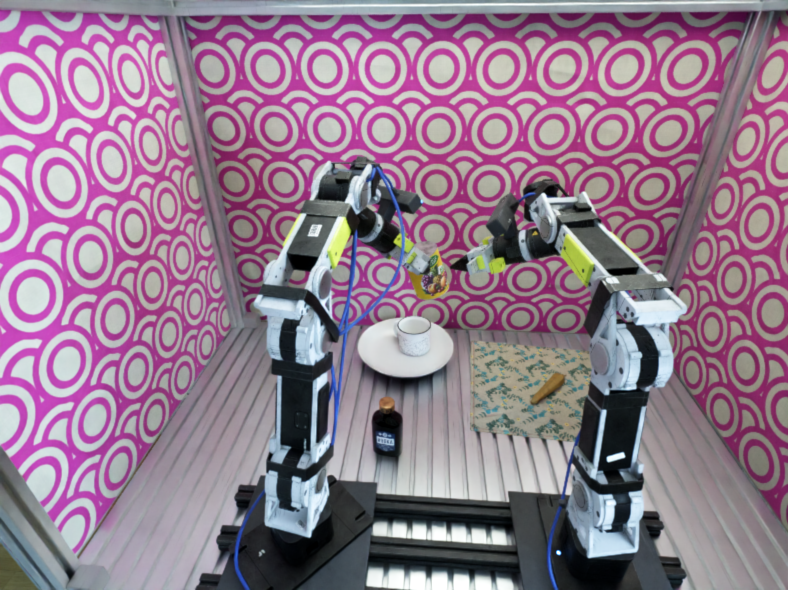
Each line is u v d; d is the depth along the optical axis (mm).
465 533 798
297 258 645
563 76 970
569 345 1275
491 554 741
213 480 894
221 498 860
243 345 1277
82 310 759
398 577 735
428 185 1116
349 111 1040
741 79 913
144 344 931
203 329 1177
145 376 938
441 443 971
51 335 698
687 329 1121
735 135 969
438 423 1019
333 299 1313
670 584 729
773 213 854
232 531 773
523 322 1304
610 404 597
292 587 680
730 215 976
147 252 930
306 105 1040
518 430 999
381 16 938
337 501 802
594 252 623
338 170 754
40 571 675
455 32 943
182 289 1069
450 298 1281
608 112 1000
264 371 1176
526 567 713
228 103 1051
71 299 735
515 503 808
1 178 607
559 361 1204
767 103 879
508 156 1065
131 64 861
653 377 551
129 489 878
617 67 953
